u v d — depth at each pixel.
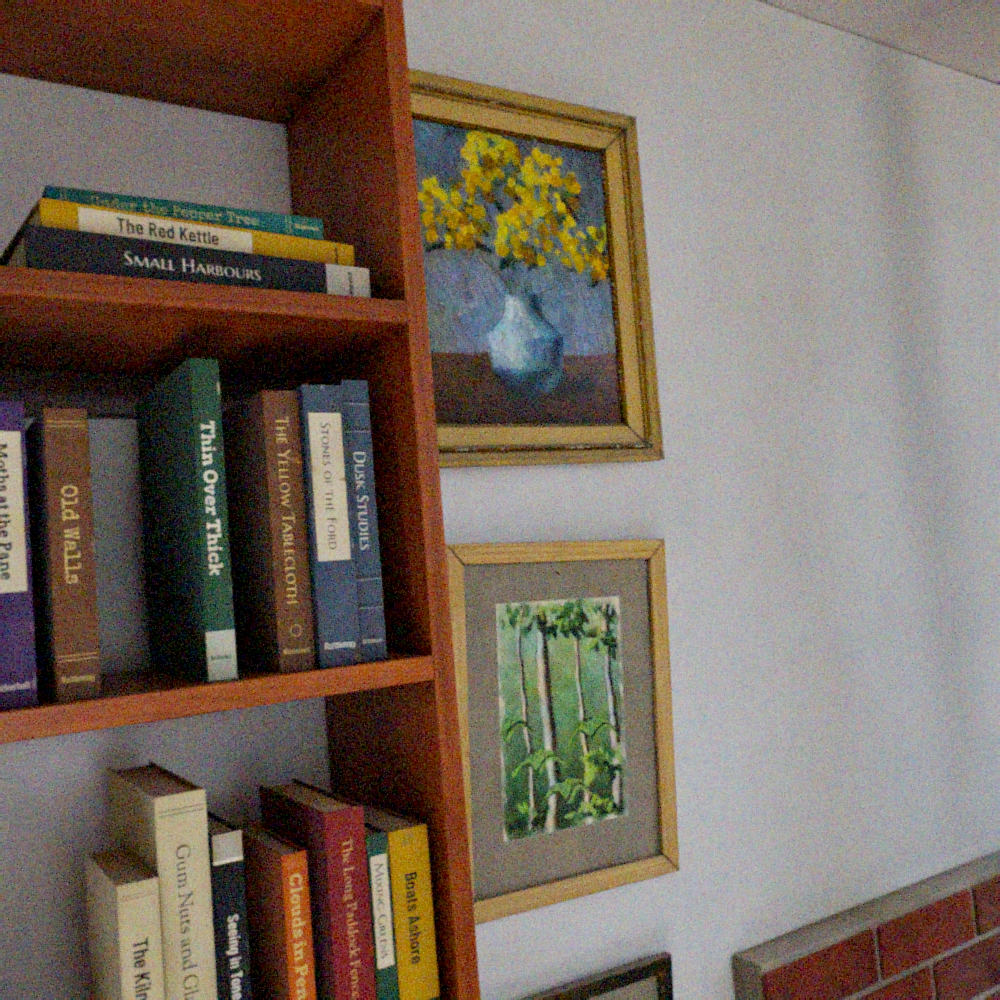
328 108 1.025
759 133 1.573
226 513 0.800
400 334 0.902
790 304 1.570
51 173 0.988
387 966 0.828
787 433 1.532
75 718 0.707
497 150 1.262
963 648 1.714
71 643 0.725
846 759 1.523
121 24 0.904
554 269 1.297
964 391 1.802
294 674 0.798
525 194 1.281
